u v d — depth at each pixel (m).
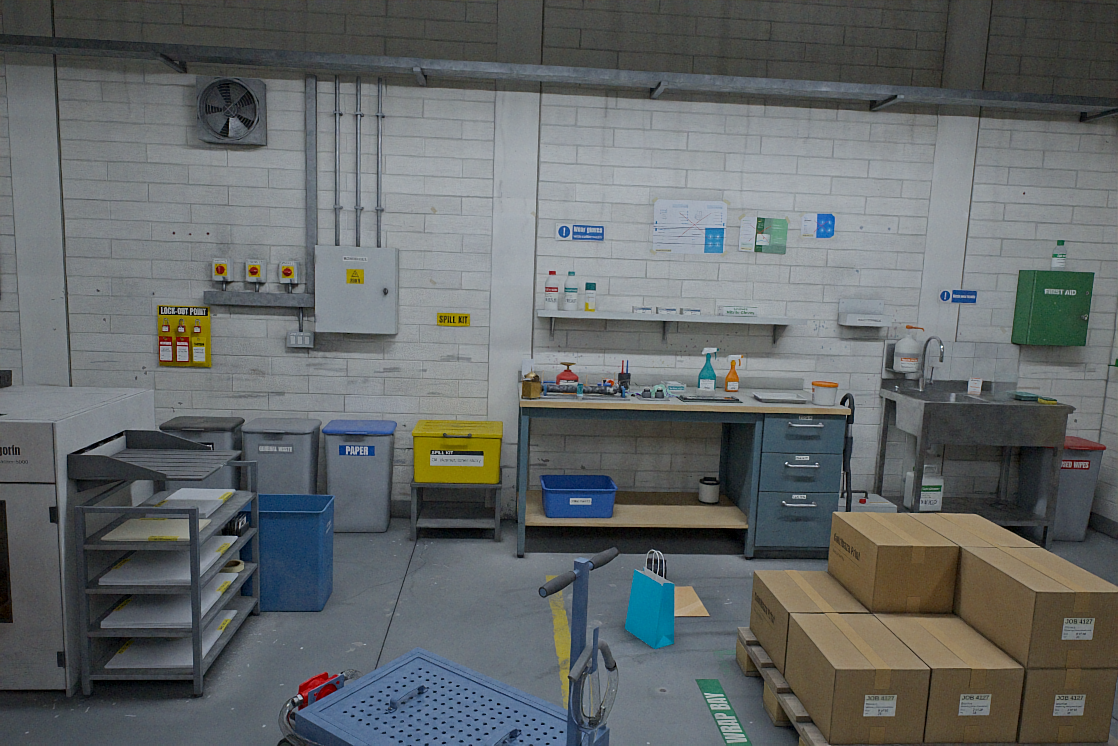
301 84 4.345
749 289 4.687
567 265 4.589
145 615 2.744
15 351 4.434
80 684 2.738
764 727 2.654
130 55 4.040
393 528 4.529
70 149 4.306
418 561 4.035
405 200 4.472
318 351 4.555
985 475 4.961
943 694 2.336
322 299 4.376
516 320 4.607
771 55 4.506
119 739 2.455
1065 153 4.709
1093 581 2.409
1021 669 2.343
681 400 4.163
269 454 4.313
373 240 4.490
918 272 4.747
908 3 4.520
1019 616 2.382
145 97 4.297
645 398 4.150
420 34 4.353
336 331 4.406
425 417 4.654
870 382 4.821
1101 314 4.867
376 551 4.154
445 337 4.596
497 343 4.618
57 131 4.287
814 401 4.212
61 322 4.425
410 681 2.537
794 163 4.601
